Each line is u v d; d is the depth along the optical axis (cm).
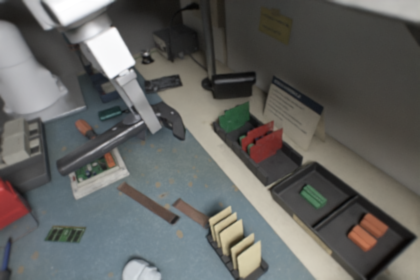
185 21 109.2
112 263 45.4
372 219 45.0
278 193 52.2
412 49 41.1
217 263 43.8
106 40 30.6
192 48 101.7
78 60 194.2
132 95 35.7
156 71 95.7
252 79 73.0
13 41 71.3
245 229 47.7
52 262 46.6
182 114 75.2
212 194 54.0
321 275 41.2
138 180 58.6
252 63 79.9
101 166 58.0
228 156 61.6
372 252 42.6
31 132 74.8
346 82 53.8
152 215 51.7
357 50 49.0
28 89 77.8
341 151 59.4
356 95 53.0
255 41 74.3
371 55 47.1
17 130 68.7
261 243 45.6
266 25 67.2
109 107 81.0
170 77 89.7
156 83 87.0
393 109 47.5
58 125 76.7
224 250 42.5
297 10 57.3
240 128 67.7
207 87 82.5
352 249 43.2
